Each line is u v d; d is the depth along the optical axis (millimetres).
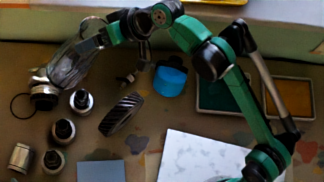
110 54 1187
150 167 1099
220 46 599
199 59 609
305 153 1056
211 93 1113
